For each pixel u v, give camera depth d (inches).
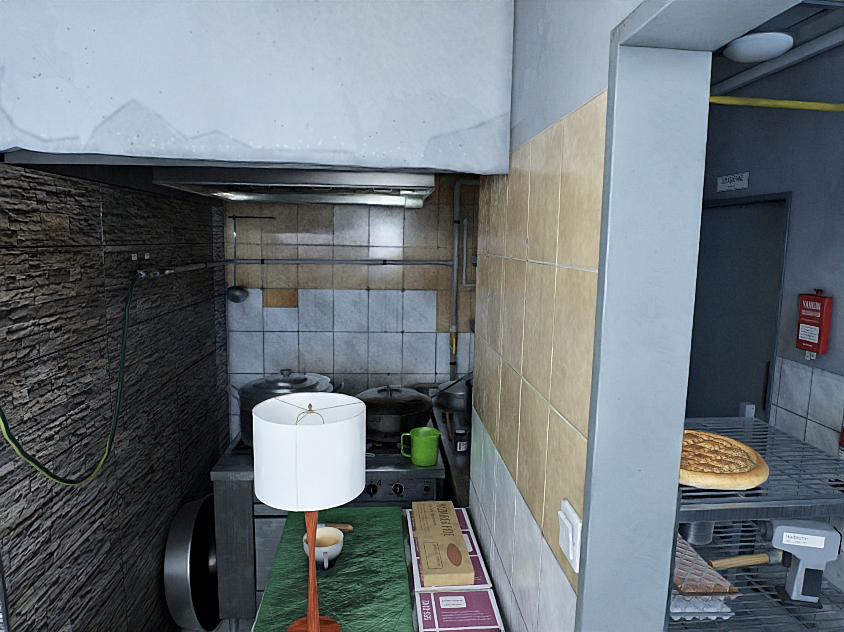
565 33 37.76
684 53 28.71
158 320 89.75
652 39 27.35
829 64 98.70
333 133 52.77
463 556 61.44
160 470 90.84
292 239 128.34
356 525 69.12
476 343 72.16
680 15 24.32
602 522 31.84
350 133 52.89
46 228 58.86
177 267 91.80
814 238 102.69
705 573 40.64
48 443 59.46
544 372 42.06
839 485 89.75
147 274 79.69
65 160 52.24
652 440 31.41
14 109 50.19
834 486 90.79
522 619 47.38
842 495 36.19
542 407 42.44
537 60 44.70
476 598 56.23
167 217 93.02
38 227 57.43
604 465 31.38
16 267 53.90
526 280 47.55
